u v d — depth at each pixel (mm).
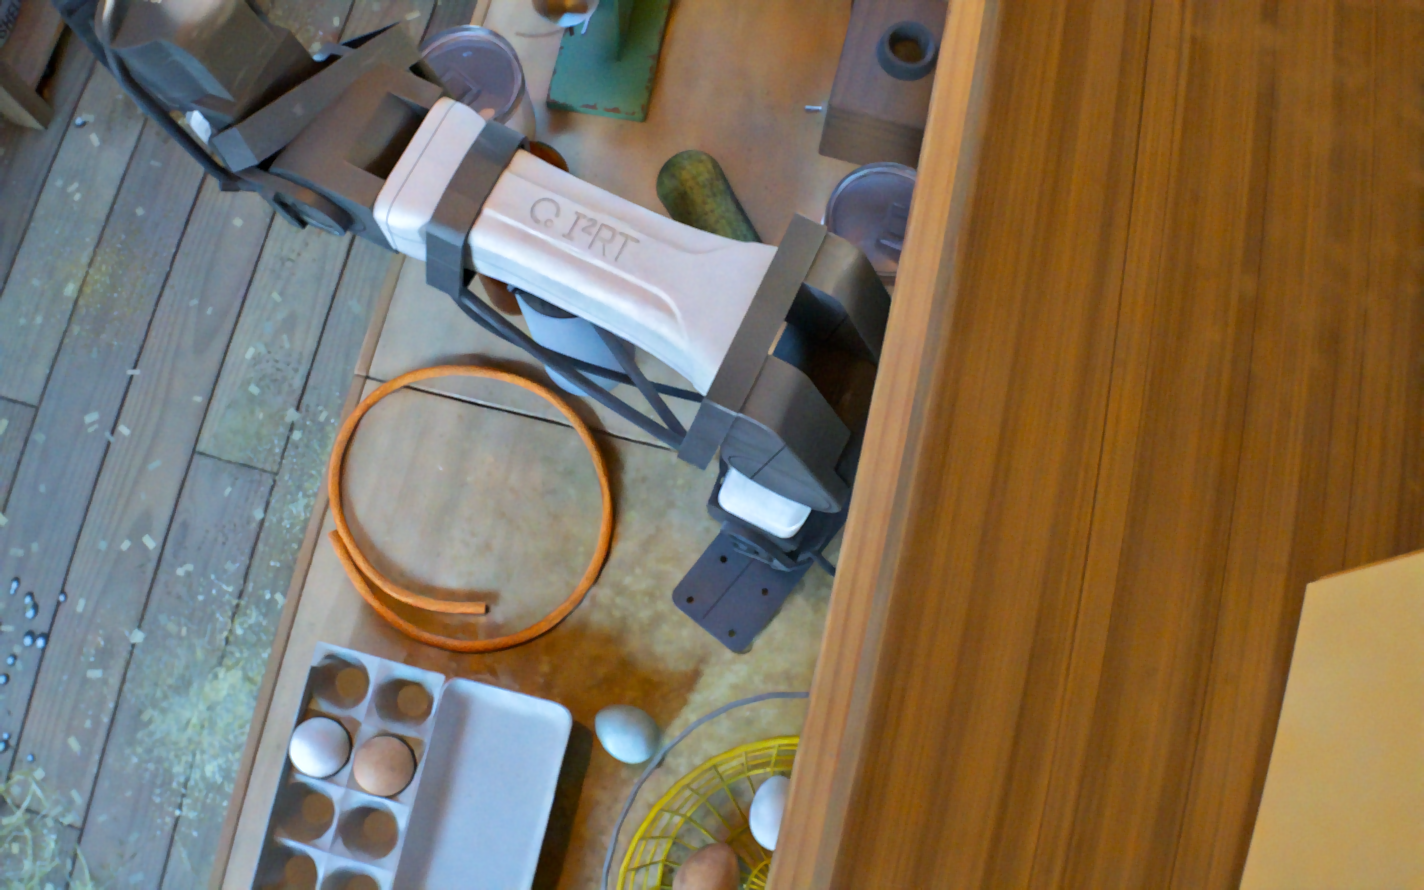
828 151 1053
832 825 170
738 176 1062
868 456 504
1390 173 192
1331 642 157
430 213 551
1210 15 200
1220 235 188
